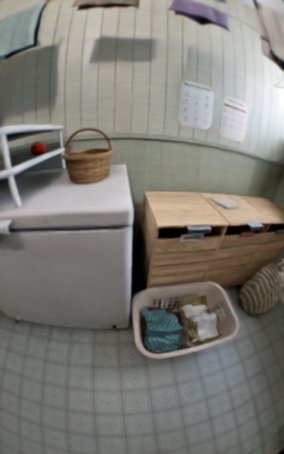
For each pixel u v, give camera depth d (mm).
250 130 723
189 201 815
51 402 368
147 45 436
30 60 384
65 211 342
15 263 429
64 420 290
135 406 424
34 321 737
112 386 522
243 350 628
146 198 847
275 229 912
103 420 336
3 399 255
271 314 795
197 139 763
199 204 790
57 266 446
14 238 371
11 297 564
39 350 628
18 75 421
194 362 631
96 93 590
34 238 377
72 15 238
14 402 275
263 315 808
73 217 349
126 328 838
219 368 568
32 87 496
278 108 594
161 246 690
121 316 688
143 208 952
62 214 342
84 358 648
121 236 399
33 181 543
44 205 356
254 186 966
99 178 502
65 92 559
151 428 301
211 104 645
